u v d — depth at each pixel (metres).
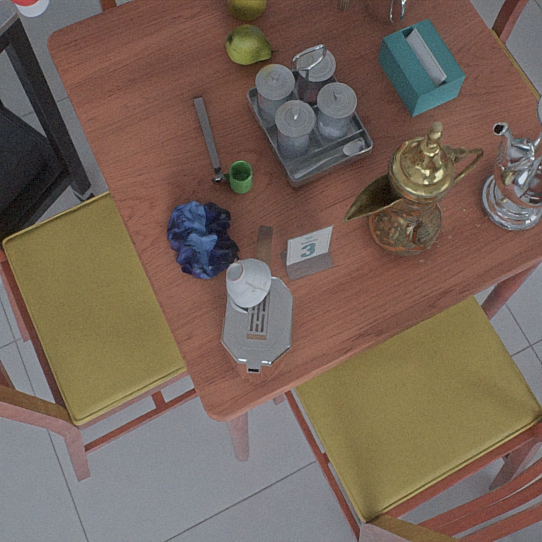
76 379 1.452
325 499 1.823
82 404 1.438
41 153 1.833
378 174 1.283
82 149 2.146
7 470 1.835
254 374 1.053
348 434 1.426
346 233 1.244
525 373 1.940
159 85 1.338
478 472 1.851
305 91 1.243
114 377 1.452
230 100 1.330
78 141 2.155
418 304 1.203
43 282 1.522
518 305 2.004
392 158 1.068
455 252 1.236
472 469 1.434
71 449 1.554
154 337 1.481
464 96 1.341
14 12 1.398
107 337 1.479
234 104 1.327
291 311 1.069
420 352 1.485
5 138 1.788
